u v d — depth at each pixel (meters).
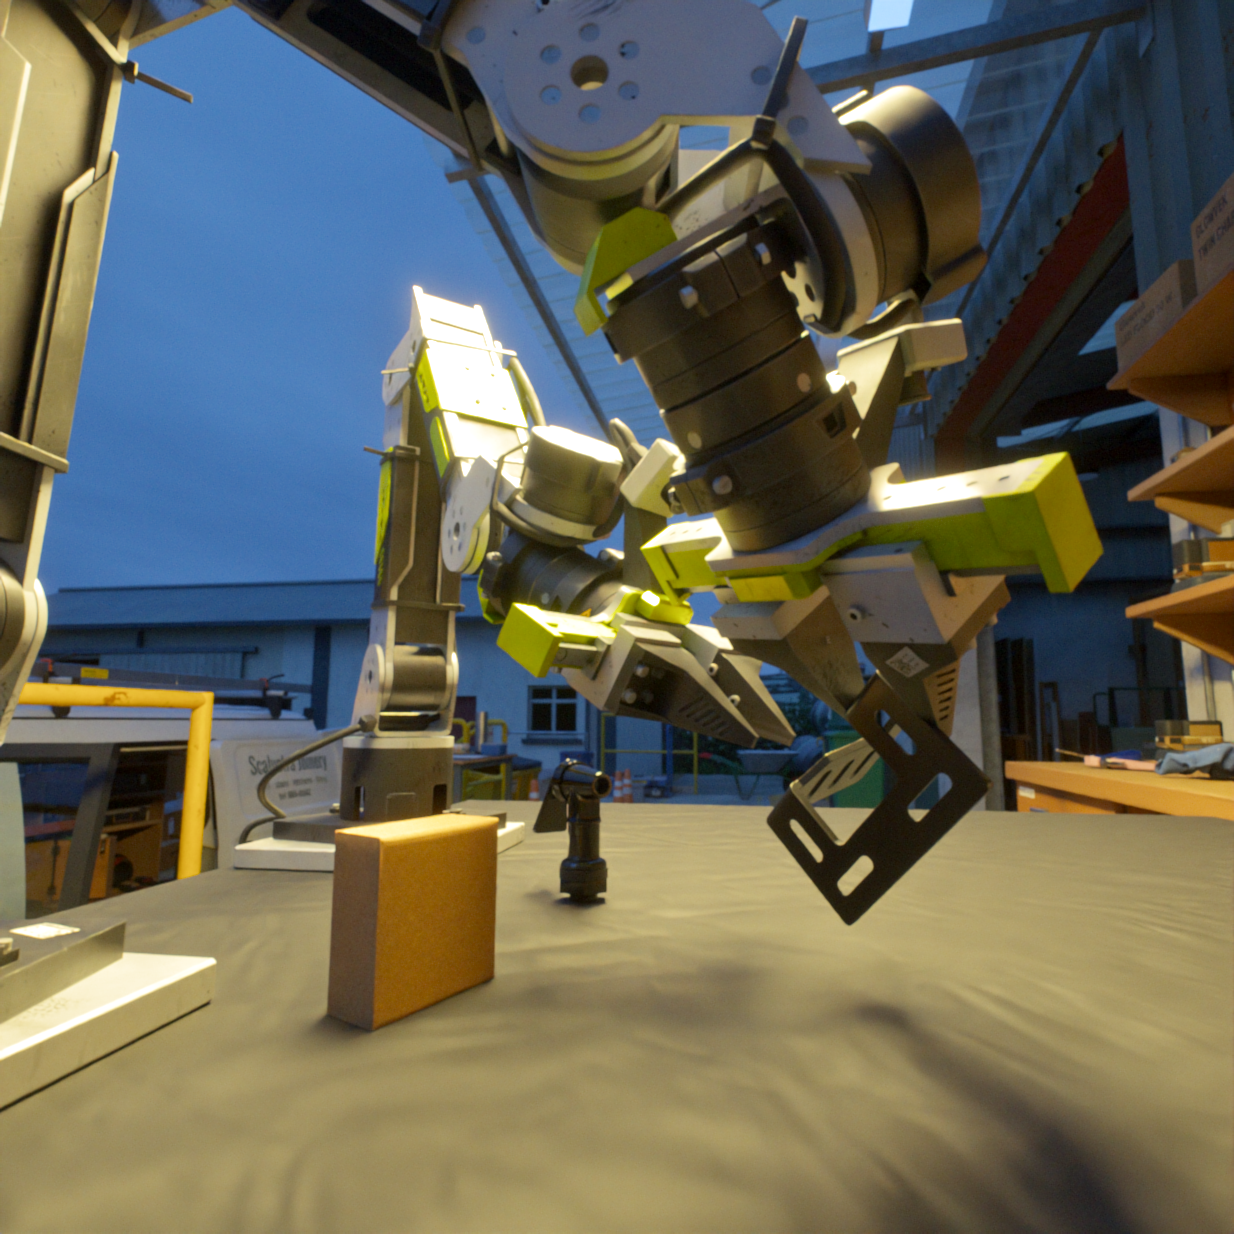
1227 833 0.821
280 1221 0.179
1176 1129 0.222
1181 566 1.830
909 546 0.239
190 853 1.882
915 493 0.243
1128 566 10.255
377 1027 0.291
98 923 0.317
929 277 0.254
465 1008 0.313
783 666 0.324
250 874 0.582
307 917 0.456
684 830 0.827
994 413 5.025
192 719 1.926
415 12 0.249
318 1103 0.235
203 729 1.927
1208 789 1.229
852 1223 0.180
